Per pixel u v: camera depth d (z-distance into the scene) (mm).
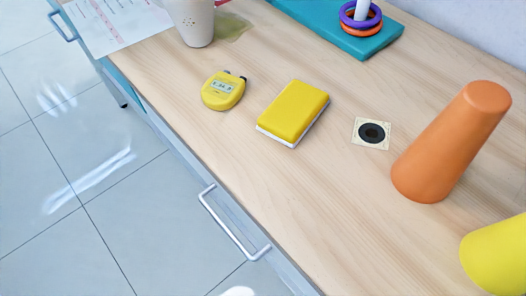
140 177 1371
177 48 604
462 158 337
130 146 1460
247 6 662
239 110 515
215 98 505
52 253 1214
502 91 293
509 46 537
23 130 1543
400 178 414
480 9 537
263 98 526
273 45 594
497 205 409
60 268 1182
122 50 609
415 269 374
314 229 405
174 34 626
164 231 1237
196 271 1151
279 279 1122
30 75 1748
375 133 475
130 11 673
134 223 1261
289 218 415
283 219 414
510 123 475
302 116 469
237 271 1144
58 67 1771
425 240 391
